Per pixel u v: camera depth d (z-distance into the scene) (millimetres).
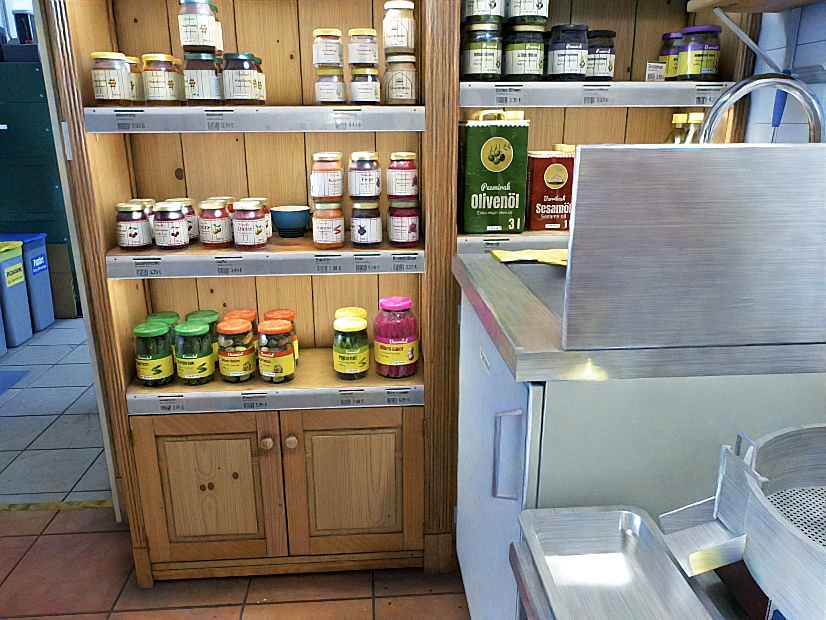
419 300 1756
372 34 1333
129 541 1844
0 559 1771
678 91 1389
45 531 1892
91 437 2455
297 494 1612
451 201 1423
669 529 760
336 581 1680
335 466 1598
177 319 1613
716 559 691
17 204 3766
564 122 1672
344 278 1751
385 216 1709
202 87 1331
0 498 2059
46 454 2331
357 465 1602
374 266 1453
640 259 780
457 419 1589
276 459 1579
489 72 1363
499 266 1285
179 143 1618
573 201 756
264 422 1547
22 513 1979
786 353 832
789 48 1261
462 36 1449
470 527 1371
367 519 1650
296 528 1641
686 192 759
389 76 1399
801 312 816
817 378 846
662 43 1629
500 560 1051
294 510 1625
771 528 629
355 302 1773
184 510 1605
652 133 1694
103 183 1445
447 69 1338
